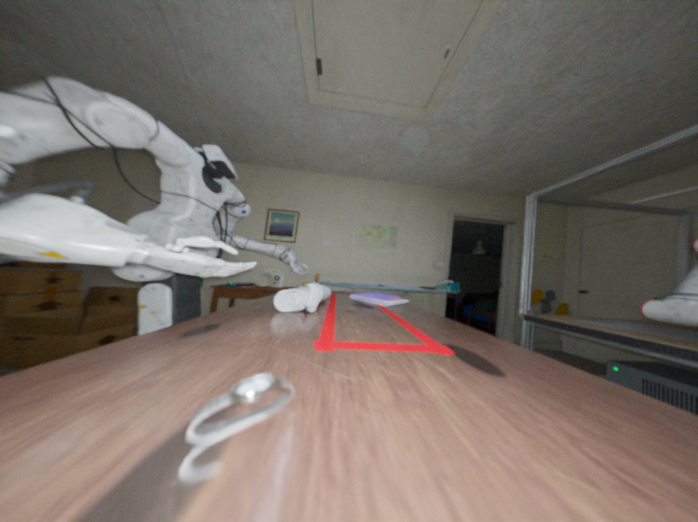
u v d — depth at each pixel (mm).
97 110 313
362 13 682
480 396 171
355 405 147
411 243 1843
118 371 170
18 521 71
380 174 1733
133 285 1573
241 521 75
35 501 77
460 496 89
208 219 604
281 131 1285
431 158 1458
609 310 1654
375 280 1790
